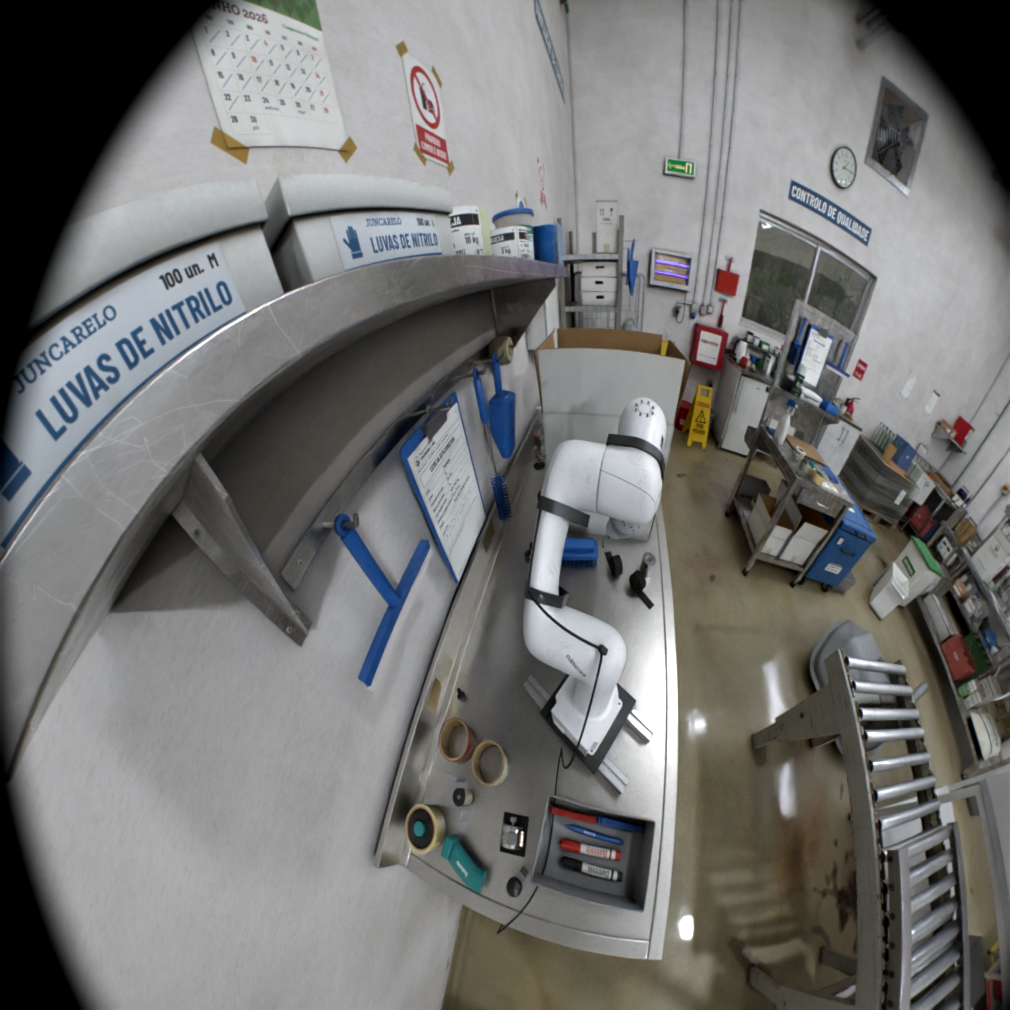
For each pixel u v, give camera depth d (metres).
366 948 0.311
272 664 0.216
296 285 0.078
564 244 1.408
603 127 0.977
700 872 0.863
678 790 1.083
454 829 0.480
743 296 1.669
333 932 0.244
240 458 0.148
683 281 1.837
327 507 0.284
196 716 0.109
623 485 0.289
